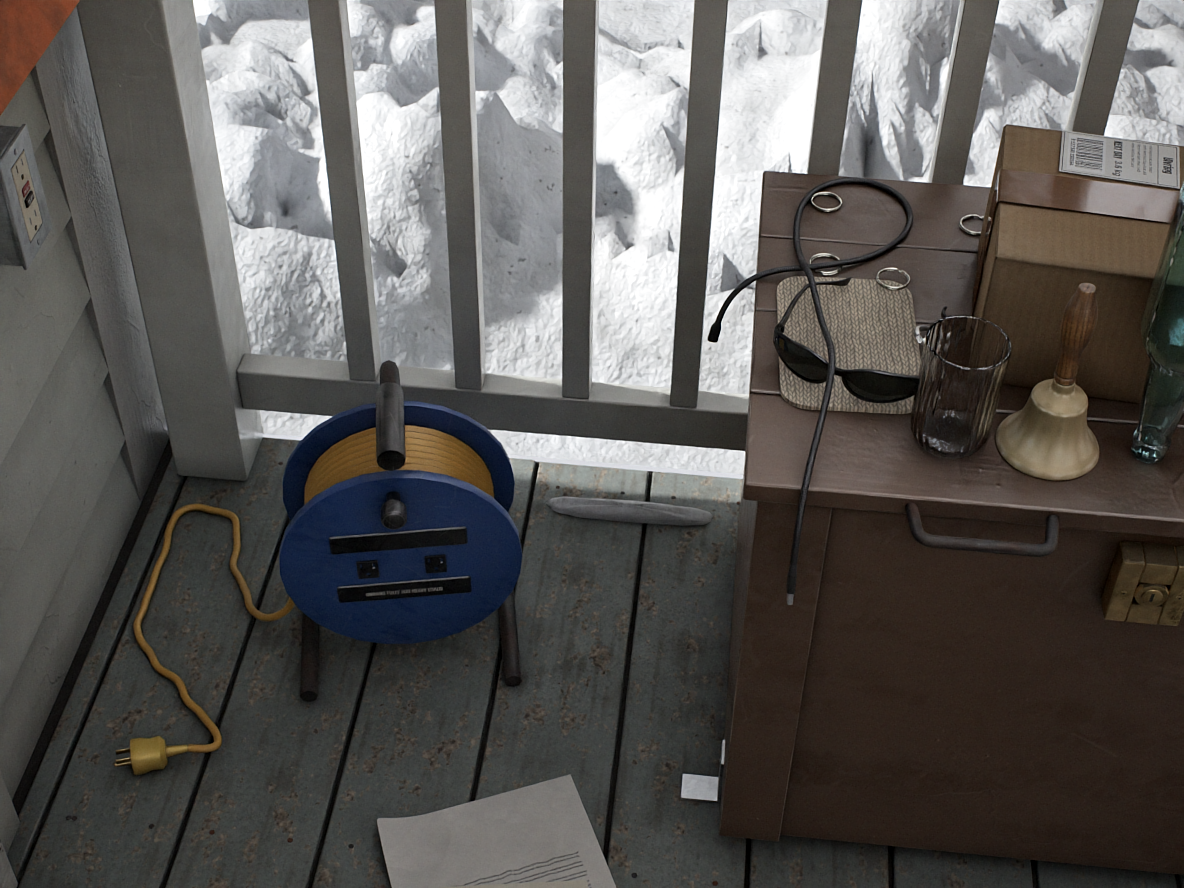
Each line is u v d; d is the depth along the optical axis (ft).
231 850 5.439
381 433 5.267
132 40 5.354
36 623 5.669
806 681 4.874
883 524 4.406
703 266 5.835
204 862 5.404
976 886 5.385
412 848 5.447
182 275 5.995
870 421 4.476
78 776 5.642
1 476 5.352
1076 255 4.323
